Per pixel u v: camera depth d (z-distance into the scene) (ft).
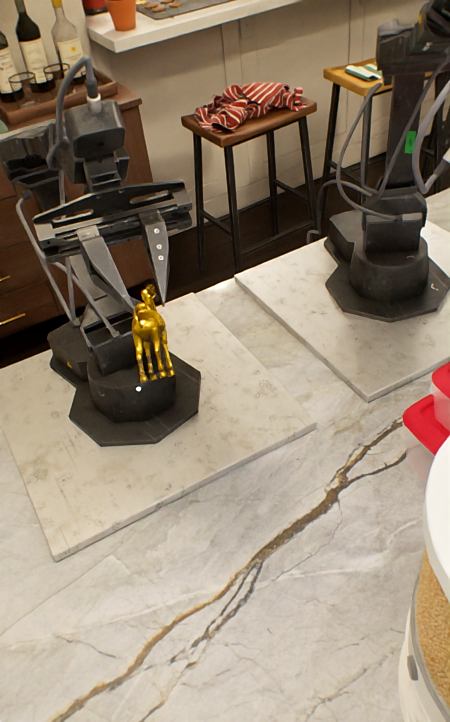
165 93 8.528
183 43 8.289
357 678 2.284
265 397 3.275
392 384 3.251
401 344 3.459
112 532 2.830
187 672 2.362
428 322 3.568
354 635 2.394
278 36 8.883
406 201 3.412
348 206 9.772
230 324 3.835
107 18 7.583
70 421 3.305
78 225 1.993
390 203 3.429
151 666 2.393
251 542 2.722
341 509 2.794
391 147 3.210
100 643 2.479
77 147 1.843
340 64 9.619
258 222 9.736
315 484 2.905
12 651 2.497
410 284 3.625
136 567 2.698
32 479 3.049
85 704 2.322
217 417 3.208
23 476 3.069
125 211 2.027
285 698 2.261
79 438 3.209
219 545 2.729
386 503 2.793
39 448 3.190
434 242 4.138
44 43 7.236
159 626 2.501
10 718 2.317
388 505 2.785
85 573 2.706
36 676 2.416
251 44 8.731
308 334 3.607
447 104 11.091
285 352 3.592
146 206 2.041
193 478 2.941
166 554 2.726
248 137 7.078
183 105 8.742
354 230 4.022
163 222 1.975
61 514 2.879
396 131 3.145
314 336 3.588
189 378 3.402
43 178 3.195
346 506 2.803
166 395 3.215
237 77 8.890
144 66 8.202
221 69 8.733
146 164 7.114
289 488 2.904
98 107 1.777
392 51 2.581
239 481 2.963
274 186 8.716
